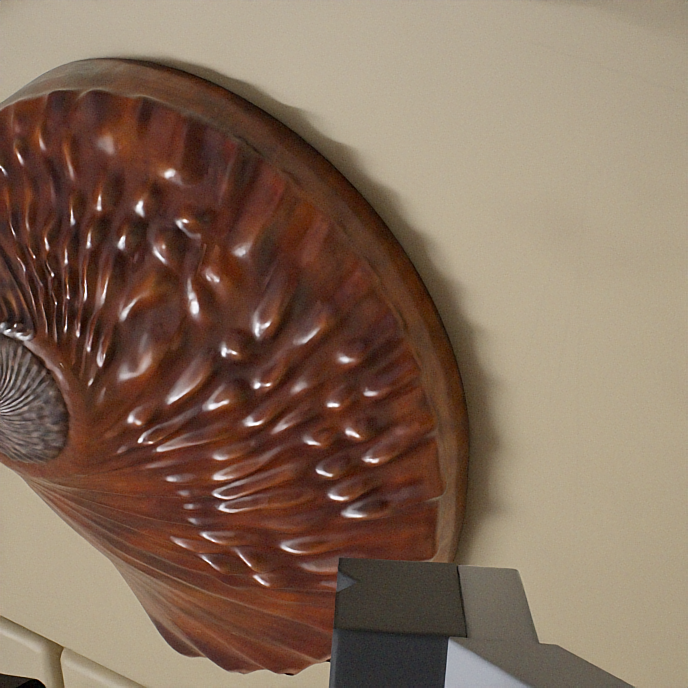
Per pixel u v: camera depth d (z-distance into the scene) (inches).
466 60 6.33
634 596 7.84
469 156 6.63
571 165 6.38
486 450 7.74
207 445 7.37
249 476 7.47
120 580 10.46
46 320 7.06
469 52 6.30
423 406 7.24
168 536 8.01
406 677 3.72
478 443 7.74
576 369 7.08
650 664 8.11
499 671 3.46
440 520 7.73
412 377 7.10
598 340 6.90
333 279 6.94
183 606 9.00
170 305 7.01
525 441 7.55
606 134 6.20
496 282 7.00
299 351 7.05
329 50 6.67
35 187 7.12
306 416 7.21
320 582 8.07
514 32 6.13
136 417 7.24
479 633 3.71
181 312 7.01
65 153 7.04
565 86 6.16
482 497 7.98
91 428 7.28
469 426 7.69
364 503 7.56
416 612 3.84
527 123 6.37
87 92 7.04
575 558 7.90
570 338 6.98
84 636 11.24
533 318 7.02
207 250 6.94
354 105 6.79
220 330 7.04
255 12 6.76
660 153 6.12
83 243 7.02
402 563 4.22
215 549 7.97
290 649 8.84
